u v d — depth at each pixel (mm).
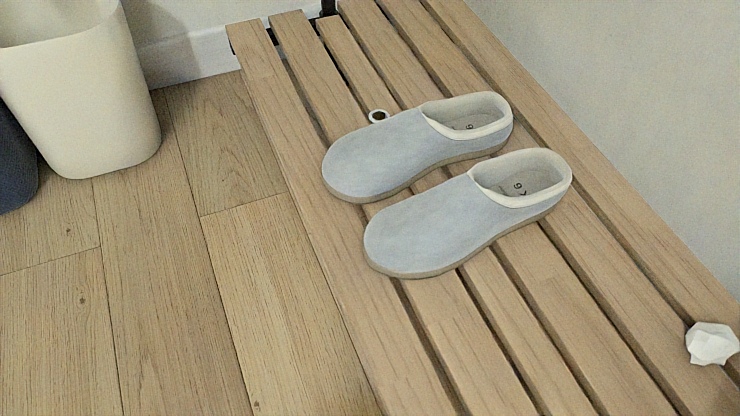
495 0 1032
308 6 1123
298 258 869
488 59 919
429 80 885
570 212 724
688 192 741
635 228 709
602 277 665
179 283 840
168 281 842
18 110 838
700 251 752
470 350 607
